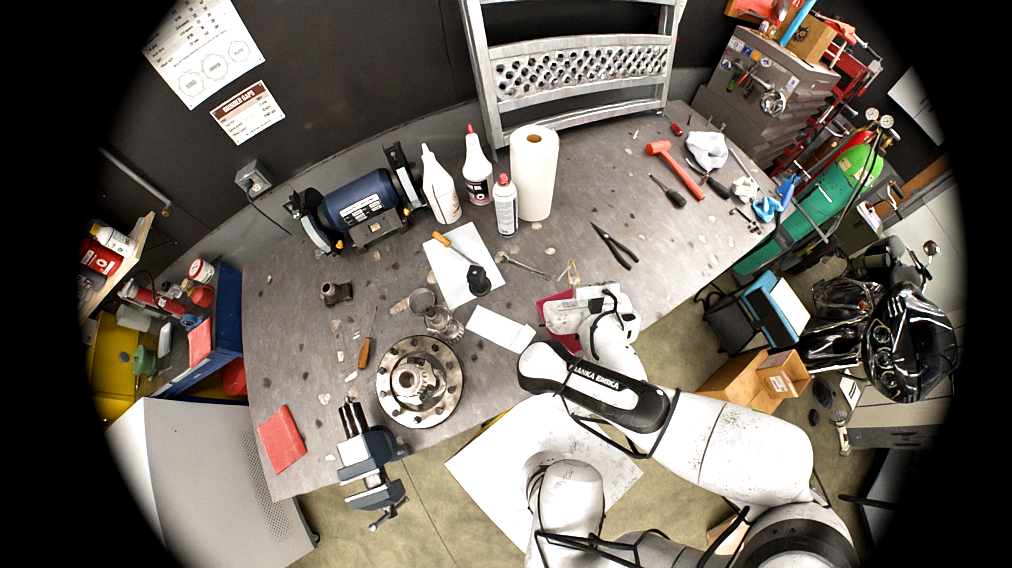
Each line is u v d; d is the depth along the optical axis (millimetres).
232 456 812
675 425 246
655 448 249
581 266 780
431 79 805
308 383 623
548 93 823
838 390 1333
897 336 561
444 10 607
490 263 782
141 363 513
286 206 534
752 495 165
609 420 289
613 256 795
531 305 730
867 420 1039
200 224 660
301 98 608
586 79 838
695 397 267
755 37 852
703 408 247
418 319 711
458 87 884
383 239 814
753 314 1153
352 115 763
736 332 1487
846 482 1007
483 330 698
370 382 636
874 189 702
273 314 706
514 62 752
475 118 1049
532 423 692
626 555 217
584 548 231
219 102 441
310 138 736
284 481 497
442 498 1197
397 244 812
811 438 1214
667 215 867
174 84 308
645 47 807
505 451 659
